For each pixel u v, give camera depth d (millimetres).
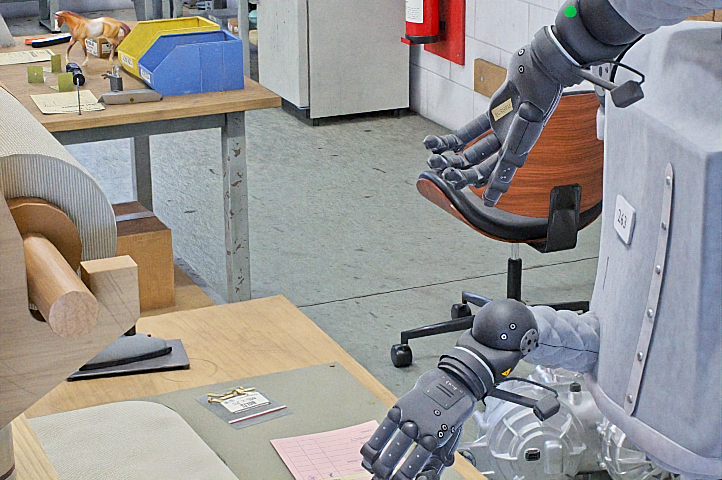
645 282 1681
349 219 5629
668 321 1641
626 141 1739
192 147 6588
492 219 4038
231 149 3849
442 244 5355
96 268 757
